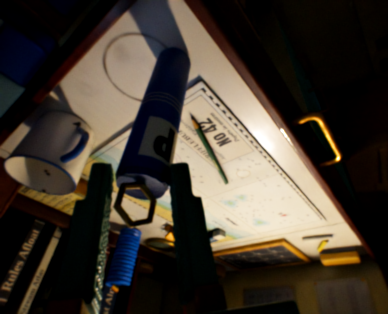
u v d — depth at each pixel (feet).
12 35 1.852
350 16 2.985
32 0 1.870
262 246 1.953
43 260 1.666
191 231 0.374
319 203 1.432
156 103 0.580
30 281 1.590
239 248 2.072
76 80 0.906
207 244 0.363
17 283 1.713
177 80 0.664
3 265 1.596
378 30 3.074
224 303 0.305
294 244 1.952
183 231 0.374
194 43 0.760
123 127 1.080
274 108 0.839
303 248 2.003
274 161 1.157
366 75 3.565
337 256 1.885
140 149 0.487
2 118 2.537
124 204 1.660
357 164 3.135
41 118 1.007
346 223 1.457
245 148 1.097
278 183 1.286
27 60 2.014
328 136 0.982
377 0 2.821
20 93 2.264
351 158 3.069
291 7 2.972
